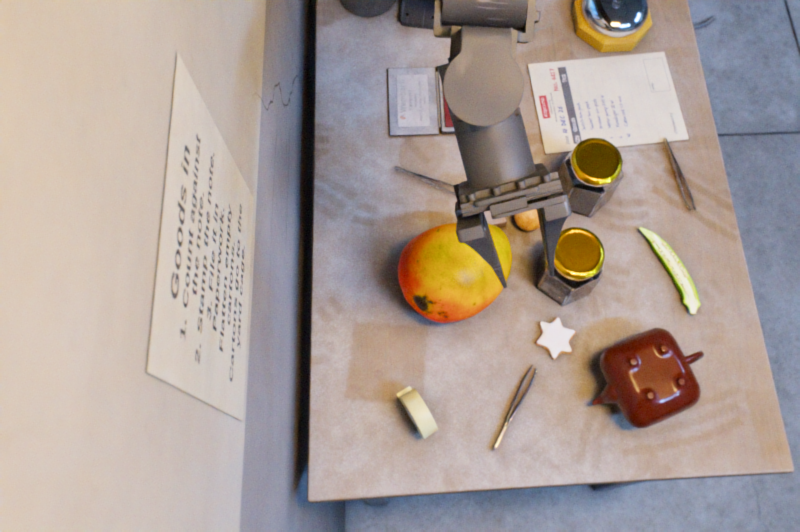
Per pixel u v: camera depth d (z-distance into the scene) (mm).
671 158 1140
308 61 1292
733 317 1053
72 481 342
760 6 2336
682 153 1153
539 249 1081
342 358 1006
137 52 443
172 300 490
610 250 1085
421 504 1725
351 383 994
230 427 642
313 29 1389
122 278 408
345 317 1029
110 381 387
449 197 1107
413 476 952
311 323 1025
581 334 1034
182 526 502
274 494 838
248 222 737
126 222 416
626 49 1217
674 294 1063
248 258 731
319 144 1132
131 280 421
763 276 1983
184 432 511
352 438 967
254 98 796
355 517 1709
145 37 458
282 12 1015
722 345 1037
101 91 388
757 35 2292
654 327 1042
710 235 1101
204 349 563
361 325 1025
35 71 319
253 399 739
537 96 1180
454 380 1001
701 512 1746
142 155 445
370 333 1021
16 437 295
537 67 1201
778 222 2047
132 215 426
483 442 972
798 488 1777
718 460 976
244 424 696
